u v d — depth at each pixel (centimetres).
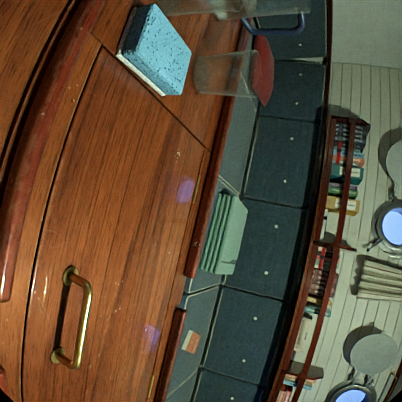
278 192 170.5
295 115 176.6
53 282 22.2
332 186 152.7
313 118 172.8
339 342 143.8
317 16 136.5
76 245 24.4
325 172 151.2
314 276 147.7
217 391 155.6
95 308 27.8
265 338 155.3
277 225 166.9
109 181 27.4
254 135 188.9
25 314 19.5
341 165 151.9
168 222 40.2
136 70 27.1
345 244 156.1
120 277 31.4
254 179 176.4
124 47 24.1
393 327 132.5
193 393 165.5
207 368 160.9
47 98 17.0
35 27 16.2
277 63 187.3
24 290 19.3
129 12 24.7
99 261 27.7
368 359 126.4
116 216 29.3
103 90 24.3
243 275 166.8
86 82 22.4
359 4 122.4
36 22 16.2
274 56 181.4
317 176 164.3
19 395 18.1
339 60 177.1
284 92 181.7
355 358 129.8
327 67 175.2
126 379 35.1
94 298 27.5
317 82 176.4
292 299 154.8
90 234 26.0
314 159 168.0
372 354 125.5
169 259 42.3
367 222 153.1
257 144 180.2
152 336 40.8
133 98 28.5
